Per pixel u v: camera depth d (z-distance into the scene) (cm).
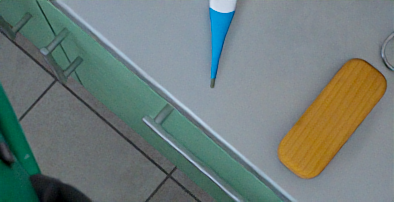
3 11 137.2
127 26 69.6
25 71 156.1
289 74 69.3
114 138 154.5
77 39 100.1
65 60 130.8
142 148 154.4
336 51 69.8
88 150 154.0
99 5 69.8
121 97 117.4
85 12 69.7
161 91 69.1
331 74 69.4
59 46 120.4
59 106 155.2
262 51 69.6
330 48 69.8
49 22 105.9
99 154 154.0
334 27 70.1
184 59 69.3
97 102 155.5
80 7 69.7
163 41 69.5
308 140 65.0
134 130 144.9
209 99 68.8
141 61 69.2
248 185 98.0
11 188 16.9
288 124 68.7
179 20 69.8
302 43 69.8
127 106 121.4
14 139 22.7
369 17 70.3
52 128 154.5
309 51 69.7
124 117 138.5
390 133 68.8
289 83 69.2
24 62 156.3
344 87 65.8
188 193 153.4
